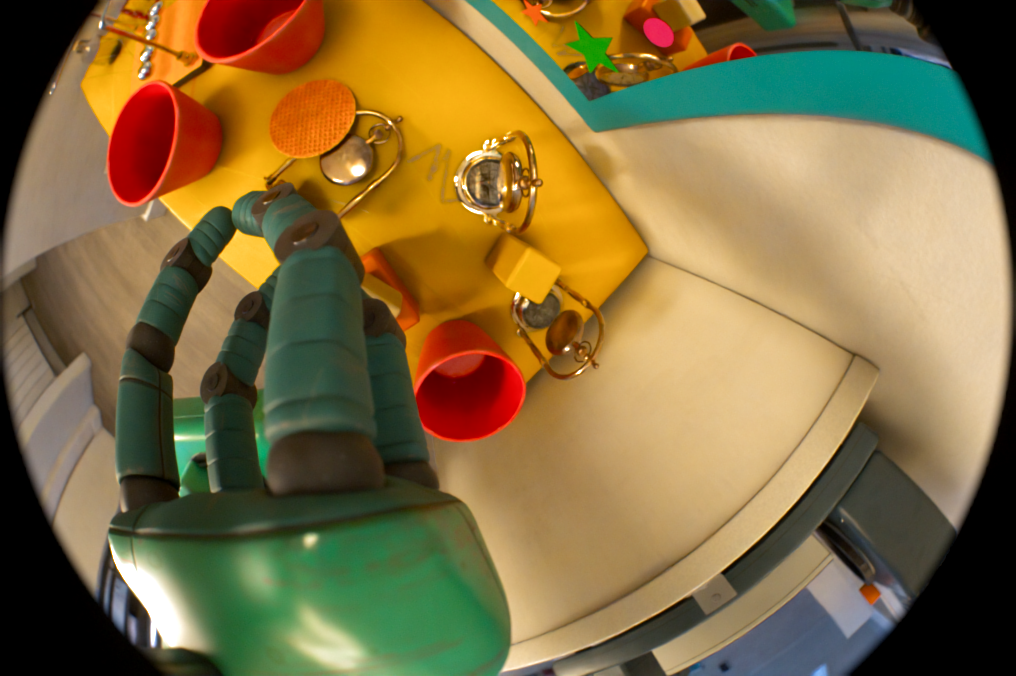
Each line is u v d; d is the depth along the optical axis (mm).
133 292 530
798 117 80
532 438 353
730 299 265
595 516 234
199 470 188
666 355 291
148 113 101
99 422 502
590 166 315
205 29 84
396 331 94
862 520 73
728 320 255
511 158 208
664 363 287
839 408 127
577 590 189
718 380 231
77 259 333
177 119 104
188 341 675
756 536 124
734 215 184
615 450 267
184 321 64
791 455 142
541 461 321
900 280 68
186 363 692
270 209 67
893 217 58
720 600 119
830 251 116
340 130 212
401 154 243
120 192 98
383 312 90
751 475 161
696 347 268
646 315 342
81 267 356
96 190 191
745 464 170
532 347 325
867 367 119
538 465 320
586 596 180
